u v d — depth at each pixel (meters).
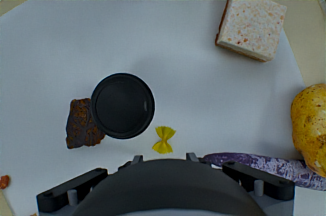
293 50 0.342
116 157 0.362
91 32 0.352
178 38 0.347
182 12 0.344
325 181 0.301
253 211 0.056
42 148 0.367
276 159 0.304
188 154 0.209
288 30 0.340
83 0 0.350
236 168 0.157
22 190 0.373
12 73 0.362
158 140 0.357
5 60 0.361
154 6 0.346
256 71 0.344
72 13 0.352
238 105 0.348
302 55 0.341
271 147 0.350
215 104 0.350
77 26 0.353
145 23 0.348
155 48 0.349
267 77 0.344
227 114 0.350
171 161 0.084
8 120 0.367
